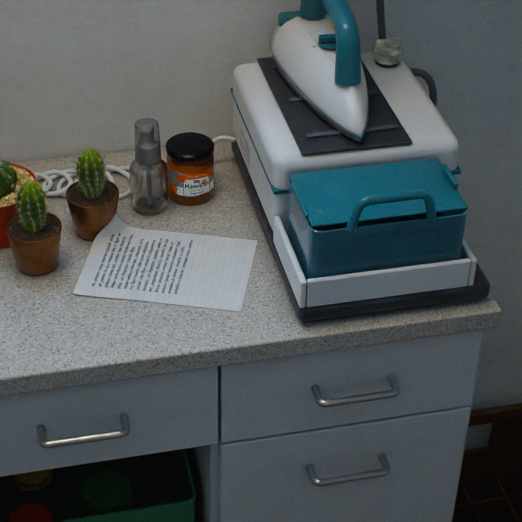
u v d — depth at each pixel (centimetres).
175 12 166.8
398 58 166.9
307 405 154.3
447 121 188.0
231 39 171.2
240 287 152.1
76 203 155.9
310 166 149.6
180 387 147.5
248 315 147.9
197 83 174.1
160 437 151.7
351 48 148.9
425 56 180.1
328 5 152.1
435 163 151.0
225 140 179.8
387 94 161.5
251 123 159.2
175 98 174.7
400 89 162.7
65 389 143.5
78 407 145.6
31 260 150.9
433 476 168.1
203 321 146.8
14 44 164.2
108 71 169.8
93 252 157.2
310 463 160.8
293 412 154.4
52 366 139.9
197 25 168.7
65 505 186.4
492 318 150.2
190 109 176.4
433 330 149.1
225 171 173.1
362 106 151.0
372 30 175.5
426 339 152.1
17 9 161.3
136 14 165.6
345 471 163.3
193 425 151.8
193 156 161.5
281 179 149.8
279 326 146.4
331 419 156.8
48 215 153.8
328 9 152.1
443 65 181.7
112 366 140.8
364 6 172.9
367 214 141.9
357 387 154.4
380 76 165.4
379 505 169.1
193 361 143.2
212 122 178.5
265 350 144.7
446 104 186.0
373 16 174.1
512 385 226.9
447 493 171.0
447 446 165.0
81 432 148.1
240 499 161.9
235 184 170.6
